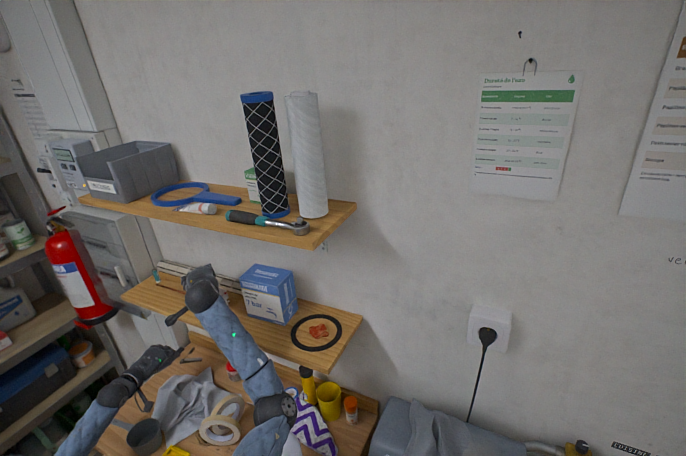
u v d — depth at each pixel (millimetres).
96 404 950
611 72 526
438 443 795
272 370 796
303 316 987
